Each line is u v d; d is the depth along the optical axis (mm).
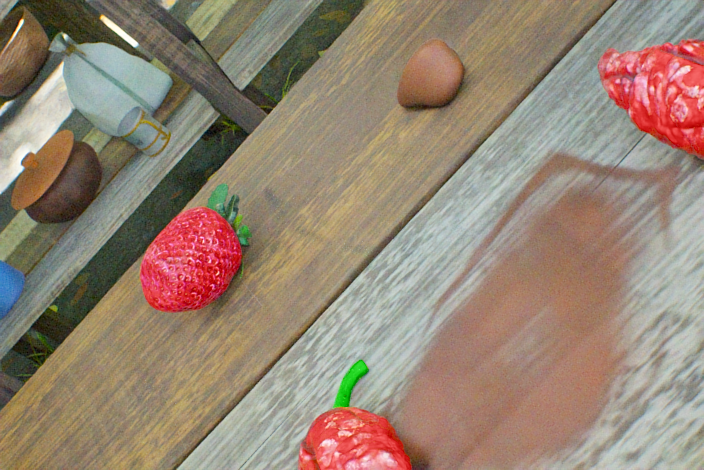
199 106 1896
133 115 1908
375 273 327
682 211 255
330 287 340
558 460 239
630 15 310
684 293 241
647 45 298
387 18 416
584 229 273
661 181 265
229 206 375
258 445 320
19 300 1977
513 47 344
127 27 1701
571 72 315
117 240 2535
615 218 269
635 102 249
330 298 339
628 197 270
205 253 357
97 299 2428
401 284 315
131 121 1913
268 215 394
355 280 333
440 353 285
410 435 275
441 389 277
